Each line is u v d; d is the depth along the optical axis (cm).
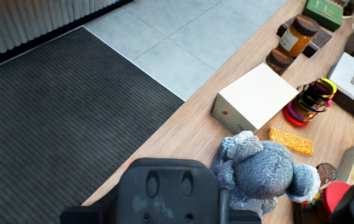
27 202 112.4
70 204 116.2
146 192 11.1
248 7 262.6
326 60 90.8
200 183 11.3
